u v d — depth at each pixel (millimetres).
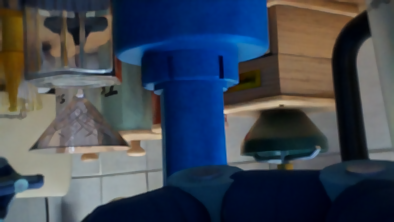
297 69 777
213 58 373
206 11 350
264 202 105
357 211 92
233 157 1146
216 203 108
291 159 821
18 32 798
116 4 373
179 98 373
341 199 99
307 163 1027
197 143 370
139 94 983
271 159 844
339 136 674
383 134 931
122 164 1388
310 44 793
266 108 806
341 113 672
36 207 1648
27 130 1278
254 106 786
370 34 661
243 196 107
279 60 763
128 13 363
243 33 357
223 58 376
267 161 850
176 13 350
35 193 1282
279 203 105
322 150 801
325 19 812
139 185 1342
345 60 676
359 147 663
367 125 950
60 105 1085
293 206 104
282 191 105
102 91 1005
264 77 778
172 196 108
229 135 1155
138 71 987
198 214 107
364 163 107
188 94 374
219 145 373
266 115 819
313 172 107
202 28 349
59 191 1314
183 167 368
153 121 922
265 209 105
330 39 813
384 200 91
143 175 1333
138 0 358
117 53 376
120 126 980
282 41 769
